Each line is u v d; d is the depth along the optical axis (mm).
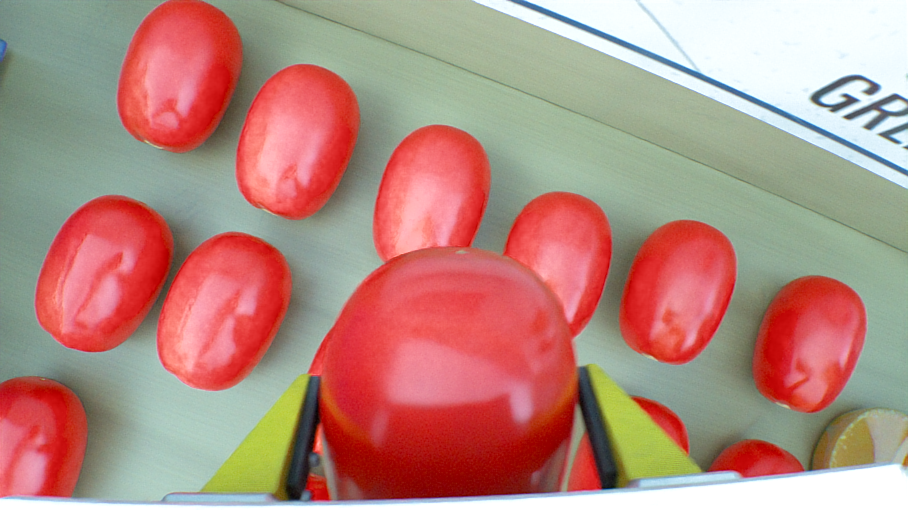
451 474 84
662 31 201
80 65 265
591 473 242
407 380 85
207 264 221
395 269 97
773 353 262
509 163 286
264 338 234
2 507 53
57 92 263
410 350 86
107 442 252
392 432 85
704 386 288
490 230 282
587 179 291
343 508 55
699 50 204
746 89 217
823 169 255
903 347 305
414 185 232
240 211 269
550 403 90
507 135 288
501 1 218
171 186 266
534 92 285
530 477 90
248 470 88
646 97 252
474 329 86
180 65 226
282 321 245
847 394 298
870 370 301
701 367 289
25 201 257
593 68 244
